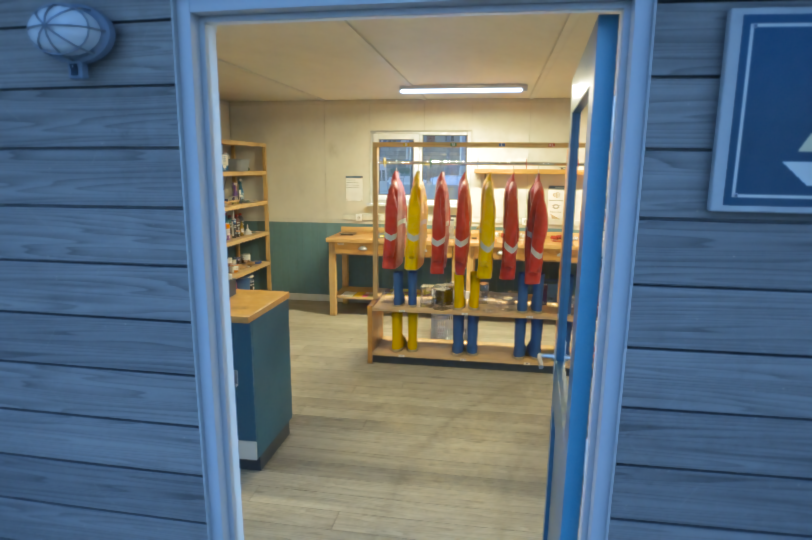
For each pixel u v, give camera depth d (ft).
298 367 15.570
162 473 4.304
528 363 15.168
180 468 4.265
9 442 4.496
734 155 3.134
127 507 4.423
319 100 21.542
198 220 3.879
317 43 11.458
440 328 17.595
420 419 12.429
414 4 3.414
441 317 17.515
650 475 3.666
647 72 3.227
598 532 3.848
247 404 9.902
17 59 3.822
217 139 4.044
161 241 3.909
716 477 3.596
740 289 3.365
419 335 18.607
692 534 3.694
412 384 14.425
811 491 3.512
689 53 3.140
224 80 16.549
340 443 11.320
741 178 3.152
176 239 3.887
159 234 3.901
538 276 14.761
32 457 4.498
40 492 4.543
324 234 22.577
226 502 4.414
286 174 22.355
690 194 3.286
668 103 3.207
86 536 4.551
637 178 3.356
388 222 14.865
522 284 15.008
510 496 9.531
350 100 21.347
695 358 3.465
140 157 3.816
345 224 22.350
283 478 10.025
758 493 3.571
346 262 22.345
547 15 9.167
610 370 3.612
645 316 3.465
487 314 15.089
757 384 3.434
